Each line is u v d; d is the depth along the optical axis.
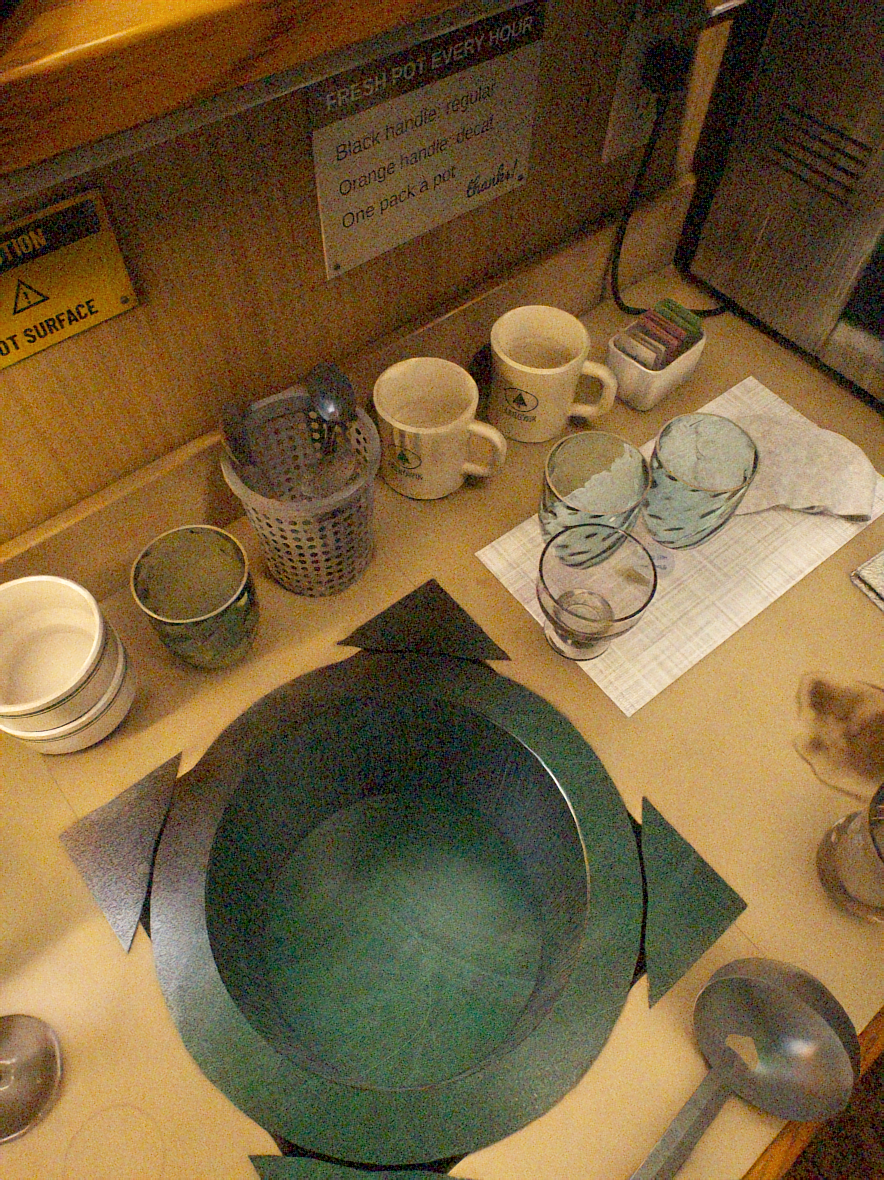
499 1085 0.489
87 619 0.582
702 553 0.699
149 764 0.593
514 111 0.610
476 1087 0.489
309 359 0.653
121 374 0.543
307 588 0.674
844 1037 0.439
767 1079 0.495
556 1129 0.482
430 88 0.545
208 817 0.570
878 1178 1.203
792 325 0.810
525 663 0.643
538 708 0.619
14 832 0.565
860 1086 1.266
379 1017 0.717
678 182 0.817
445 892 0.774
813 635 0.662
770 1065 0.499
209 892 0.552
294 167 0.522
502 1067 0.494
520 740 0.608
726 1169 0.473
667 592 0.677
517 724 0.611
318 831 0.801
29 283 0.456
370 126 0.535
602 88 0.660
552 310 0.722
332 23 0.298
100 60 0.256
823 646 0.657
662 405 0.792
